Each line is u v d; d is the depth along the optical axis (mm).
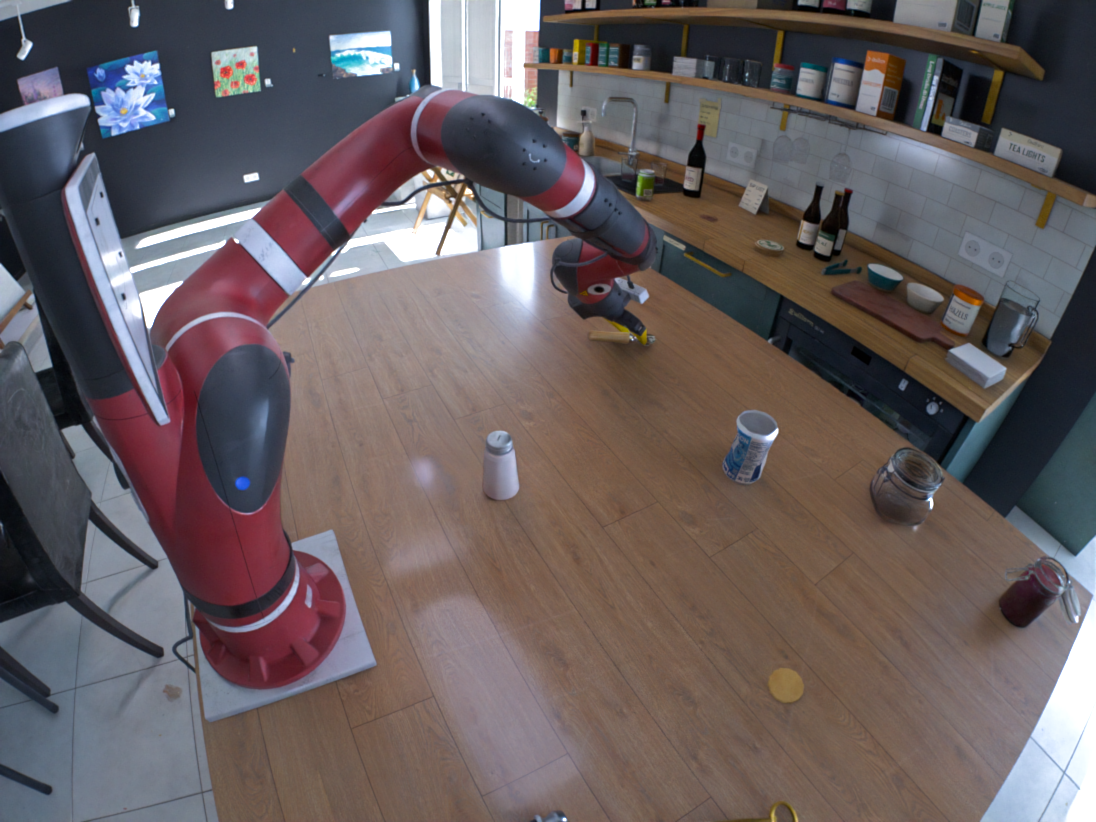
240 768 431
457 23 4114
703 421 958
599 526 753
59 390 1368
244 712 485
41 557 848
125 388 312
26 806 754
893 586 658
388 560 685
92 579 1383
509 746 494
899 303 1220
